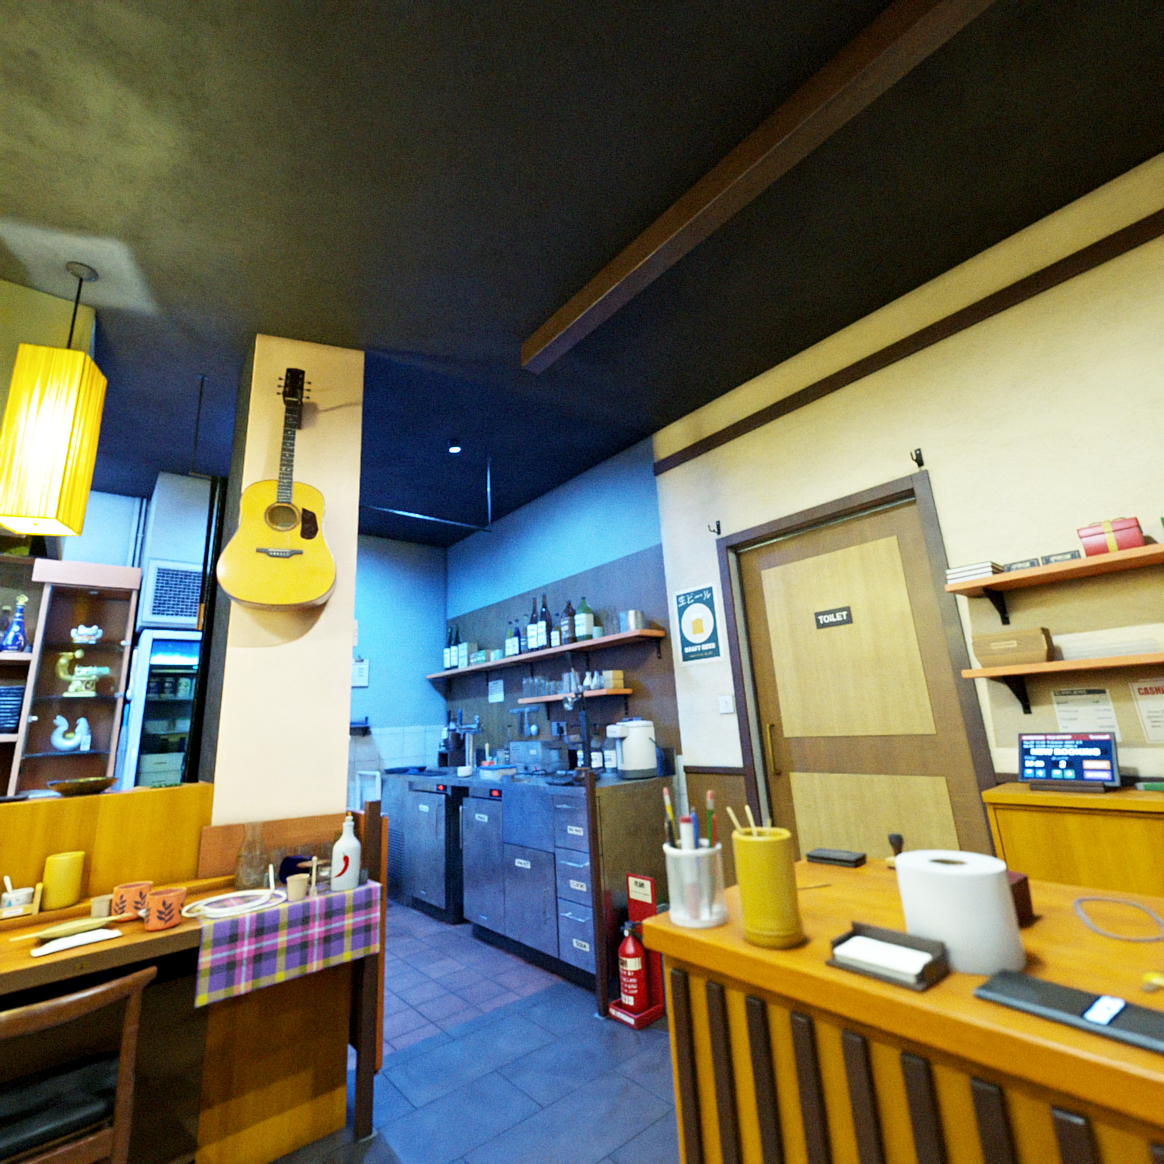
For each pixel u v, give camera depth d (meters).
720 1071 0.729
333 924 1.700
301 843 2.042
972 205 2.036
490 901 3.257
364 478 3.923
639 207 1.967
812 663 2.667
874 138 1.775
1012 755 1.995
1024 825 1.730
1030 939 0.691
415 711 4.972
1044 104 1.702
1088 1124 0.476
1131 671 1.792
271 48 1.454
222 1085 1.662
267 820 2.028
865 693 2.470
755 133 1.719
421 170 1.792
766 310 2.508
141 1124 1.539
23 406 1.853
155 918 1.488
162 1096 1.577
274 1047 1.758
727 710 2.890
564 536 4.113
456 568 5.325
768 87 1.612
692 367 2.888
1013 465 2.091
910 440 2.376
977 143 1.810
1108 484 1.884
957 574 2.008
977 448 2.186
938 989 0.584
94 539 3.824
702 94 1.620
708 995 0.755
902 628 2.386
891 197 1.985
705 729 2.991
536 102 1.616
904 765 2.324
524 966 2.961
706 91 1.613
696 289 2.361
